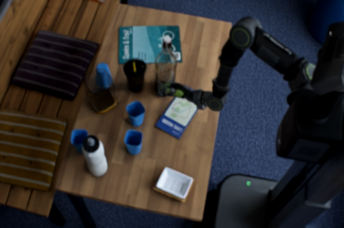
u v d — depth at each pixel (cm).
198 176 159.1
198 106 147.6
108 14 234.2
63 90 203.2
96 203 226.6
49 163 184.2
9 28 195.6
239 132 252.8
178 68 182.8
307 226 225.7
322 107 109.5
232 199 206.5
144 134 166.5
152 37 189.9
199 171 160.1
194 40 190.9
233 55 137.2
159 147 164.1
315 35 290.0
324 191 136.5
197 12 298.3
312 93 120.6
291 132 118.7
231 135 251.5
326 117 113.7
